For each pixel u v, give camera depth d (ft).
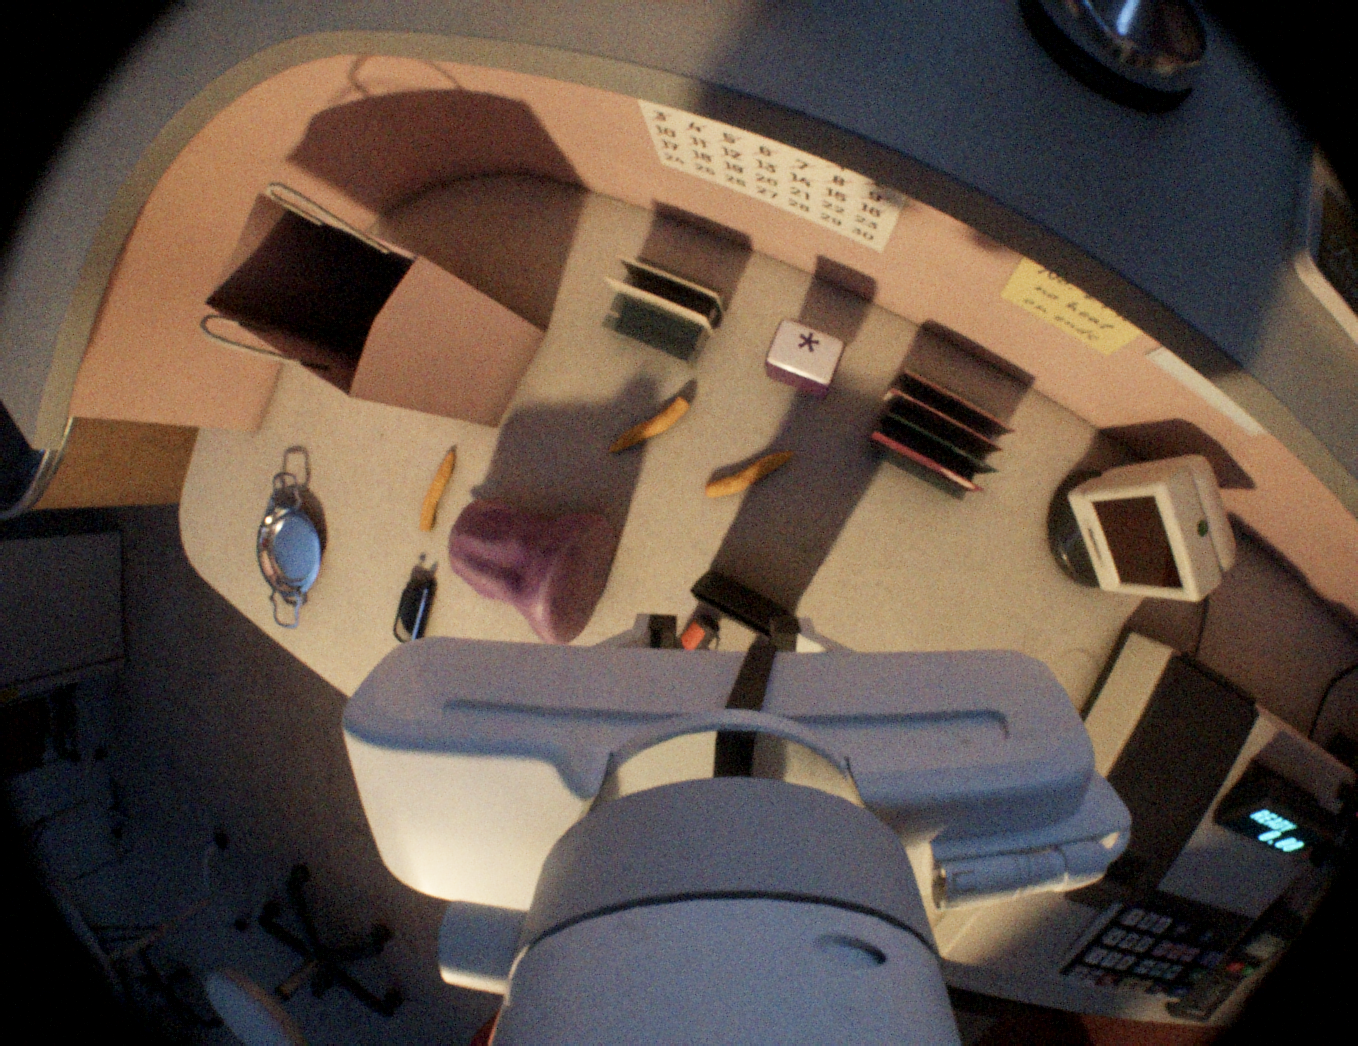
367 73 1.093
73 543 4.325
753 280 1.630
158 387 1.366
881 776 0.449
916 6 0.614
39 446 0.918
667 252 1.658
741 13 0.648
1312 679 1.401
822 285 1.606
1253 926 1.326
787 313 1.622
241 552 1.909
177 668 5.000
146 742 5.188
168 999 5.207
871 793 0.434
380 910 4.767
